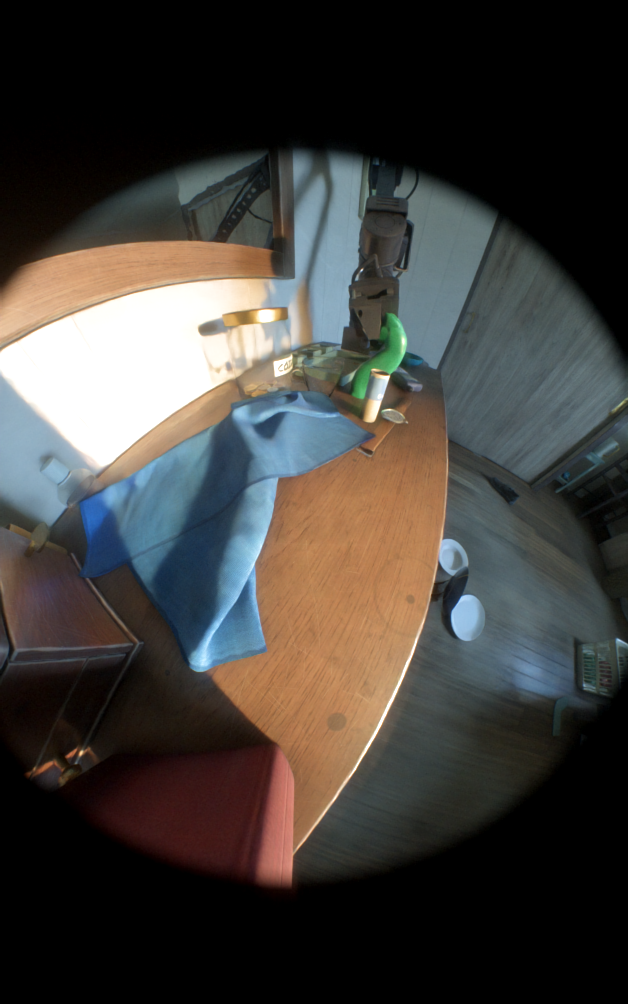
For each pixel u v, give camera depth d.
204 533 0.162
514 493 1.077
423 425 0.250
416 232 0.393
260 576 0.144
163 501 0.182
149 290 0.143
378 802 0.355
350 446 0.216
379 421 0.250
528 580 0.795
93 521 0.165
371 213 0.086
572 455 0.776
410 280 0.616
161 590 0.136
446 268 0.471
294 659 0.113
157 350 0.209
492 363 0.824
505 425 1.058
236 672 0.108
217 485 0.188
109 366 0.167
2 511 0.113
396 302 0.154
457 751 0.421
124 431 0.235
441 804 0.294
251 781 0.051
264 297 0.294
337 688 0.101
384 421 0.241
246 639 0.116
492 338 0.709
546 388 0.679
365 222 0.094
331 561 0.148
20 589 0.058
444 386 1.183
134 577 0.142
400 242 0.104
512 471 1.280
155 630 0.120
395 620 0.122
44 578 0.085
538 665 0.529
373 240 0.107
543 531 0.962
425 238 0.399
